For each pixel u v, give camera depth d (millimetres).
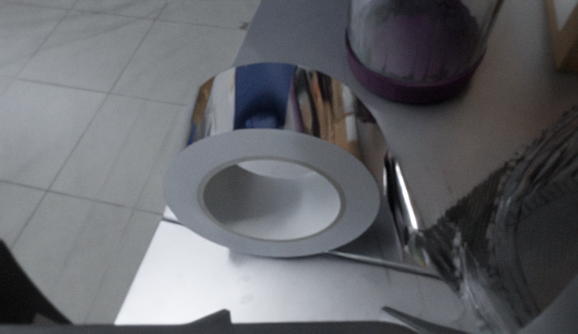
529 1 354
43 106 1480
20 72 1581
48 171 1328
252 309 233
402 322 112
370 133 199
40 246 1190
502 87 306
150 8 1737
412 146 283
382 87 297
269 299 235
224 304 235
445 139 285
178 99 1456
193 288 241
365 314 227
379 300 231
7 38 1693
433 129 290
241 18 1665
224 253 251
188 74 1518
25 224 1232
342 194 193
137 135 1382
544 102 296
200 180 189
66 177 1311
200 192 196
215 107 179
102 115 1439
